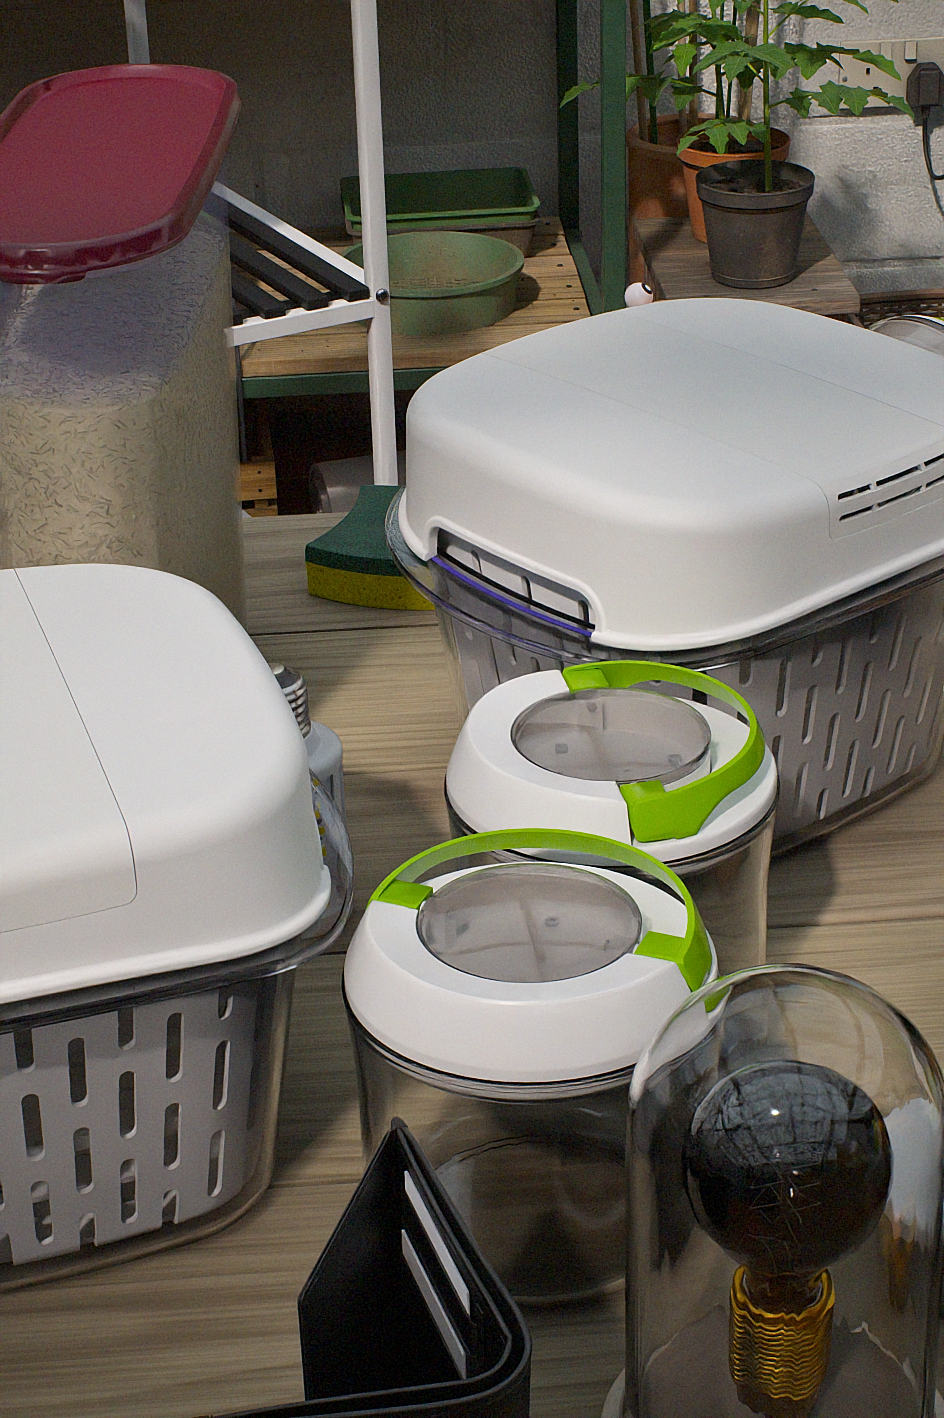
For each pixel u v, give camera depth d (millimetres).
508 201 3342
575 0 3259
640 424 1035
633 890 869
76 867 767
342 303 1912
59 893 768
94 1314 848
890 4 3333
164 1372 823
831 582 998
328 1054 971
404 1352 756
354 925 1048
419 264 3160
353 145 3374
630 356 1102
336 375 2954
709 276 2963
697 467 998
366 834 1110
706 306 1159
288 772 809
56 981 776
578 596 1020
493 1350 669
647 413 1045
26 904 765
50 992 776
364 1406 639
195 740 819
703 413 1043
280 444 3511
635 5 3173
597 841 866
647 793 899
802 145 3411
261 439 3208
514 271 3014
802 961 1016
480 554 1062
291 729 830
